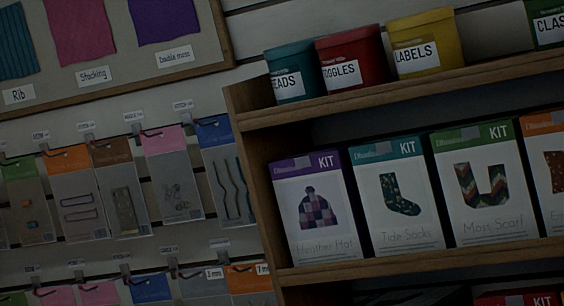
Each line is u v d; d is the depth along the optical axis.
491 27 2.392
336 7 2.553
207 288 2.767
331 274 2.447
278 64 2.472
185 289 2.799
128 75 2.840
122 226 2.834
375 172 2.405
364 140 2.591
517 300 2.307
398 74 2.363
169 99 2.815
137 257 2.957
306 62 2.461
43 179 3.059
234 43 2.696
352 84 2.376
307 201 2.488
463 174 2.301
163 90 2.819
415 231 2.385
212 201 2.812
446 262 2.313
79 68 2.909
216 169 2.688
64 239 3.075
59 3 2.894
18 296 3.059
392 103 2.532
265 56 2.494
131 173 2.796
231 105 2.490
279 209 2.522
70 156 2.894
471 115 2.449
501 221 2.285
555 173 2.222
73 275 3.072
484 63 2.198
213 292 2.761
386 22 2.345
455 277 2.539
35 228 2.987
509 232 2.282
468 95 2.444
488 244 2.264
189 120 2.796
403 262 2.361
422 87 2.266
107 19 2.836
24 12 2.959
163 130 2.733
